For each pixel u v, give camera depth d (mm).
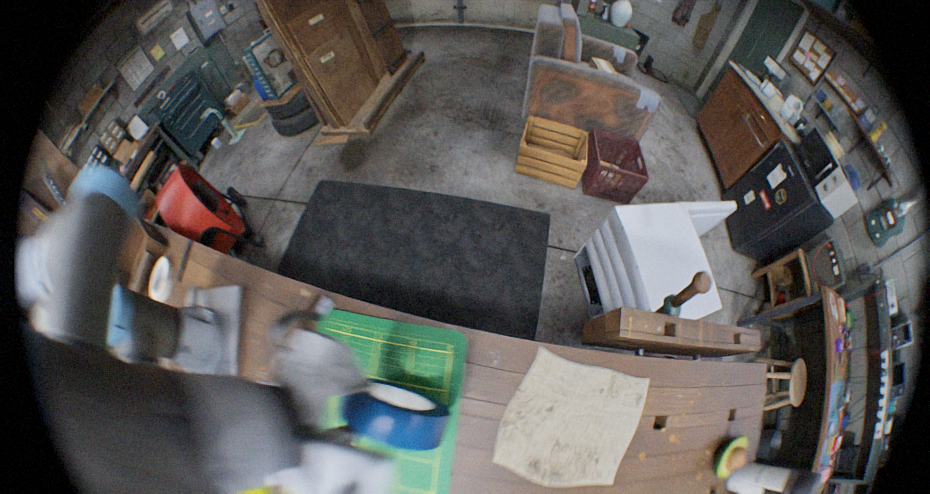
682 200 1473
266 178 1578
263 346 315
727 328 315
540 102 1301
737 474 191
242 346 313
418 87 1891
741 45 1111
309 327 330
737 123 1173
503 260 1309
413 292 1251
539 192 1463
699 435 254
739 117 1133
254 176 1599
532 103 1325
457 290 1254
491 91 1847
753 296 1195
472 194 1457
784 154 727
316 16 967
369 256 1321
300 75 1153
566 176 1385
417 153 1583
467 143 1609
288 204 1470
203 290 329
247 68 2124
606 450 264
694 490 214
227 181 1614
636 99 1065
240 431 62
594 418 283
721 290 1225
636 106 1104
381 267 1299
